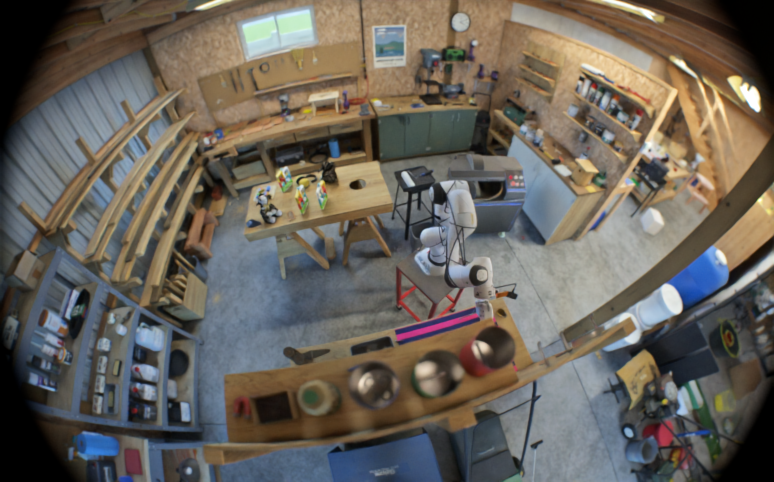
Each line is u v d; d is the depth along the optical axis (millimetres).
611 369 1746
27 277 432
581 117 2165
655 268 1060
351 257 2638
